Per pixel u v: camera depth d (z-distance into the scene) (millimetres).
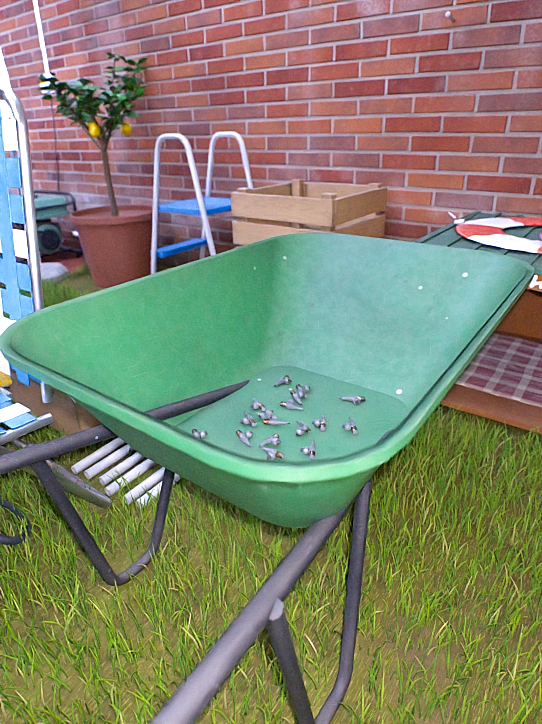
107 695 758
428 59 1808
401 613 869
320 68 2068
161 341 890
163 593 871
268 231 1909
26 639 845
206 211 2198
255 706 695
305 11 2015
